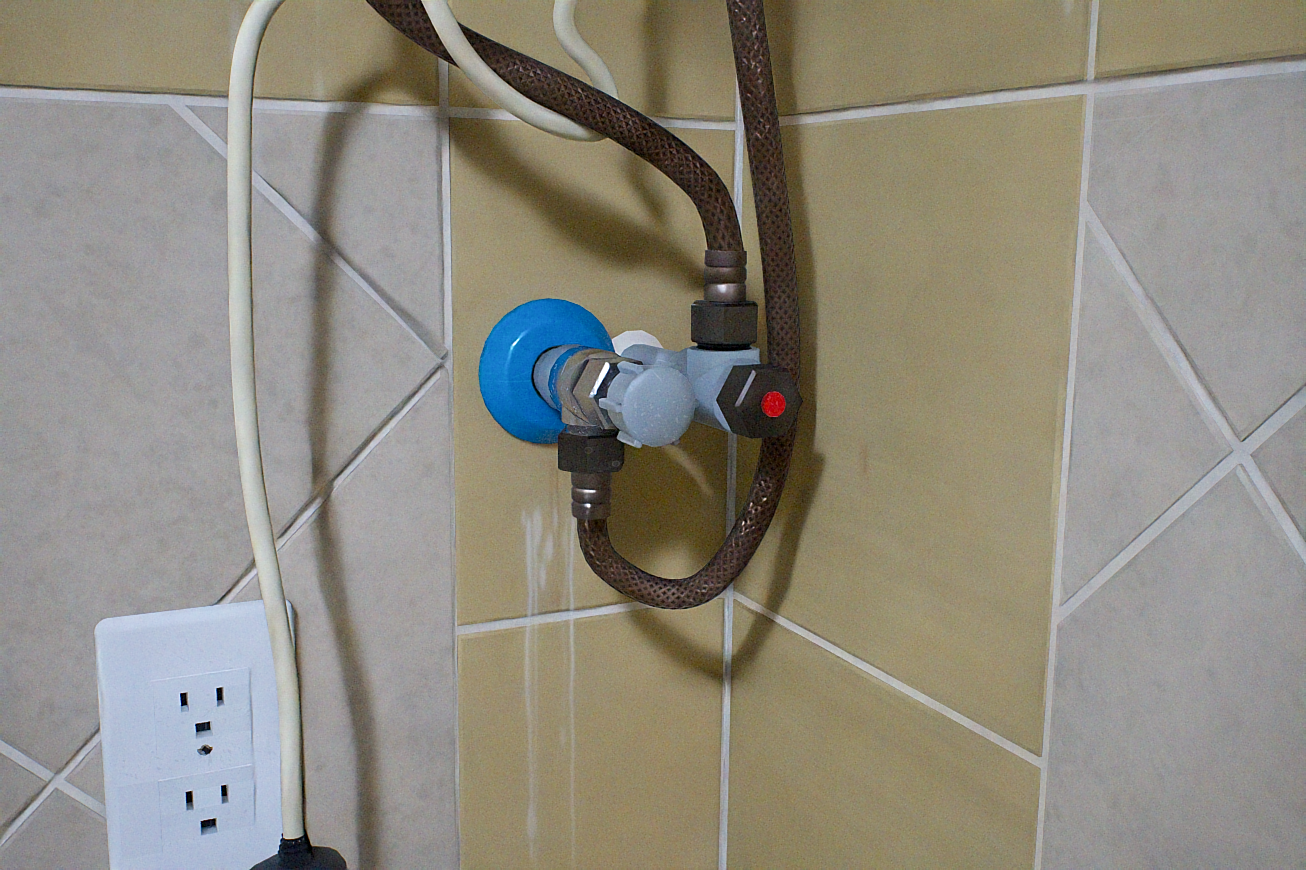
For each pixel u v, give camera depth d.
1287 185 0.306
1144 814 0.360
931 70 0.423
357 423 0.485
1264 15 0.309
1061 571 0.384
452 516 0.510
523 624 0.532
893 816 0.470
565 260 0.512
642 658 0.558
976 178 0.406
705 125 0.533
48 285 0.430
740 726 0.572
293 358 0.470
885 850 0.476
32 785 0.453
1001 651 0.410
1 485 0.434
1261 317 0.315
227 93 0.446
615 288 0.524
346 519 0.489
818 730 0.513
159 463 0.455
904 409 0.448
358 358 0.481
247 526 0.473
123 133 0.433
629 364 0.427
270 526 0.430
